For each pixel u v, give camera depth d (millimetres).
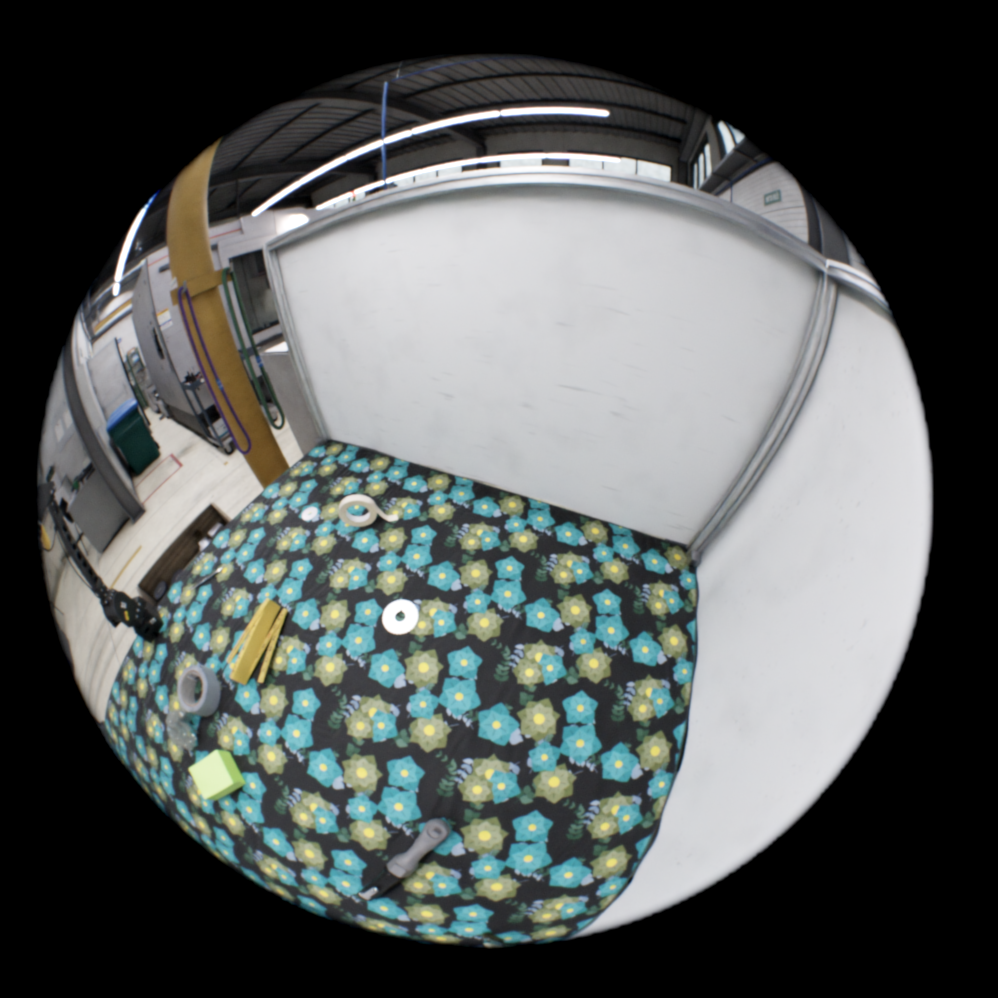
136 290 1246
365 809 289
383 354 663
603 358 472
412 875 201
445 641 518
